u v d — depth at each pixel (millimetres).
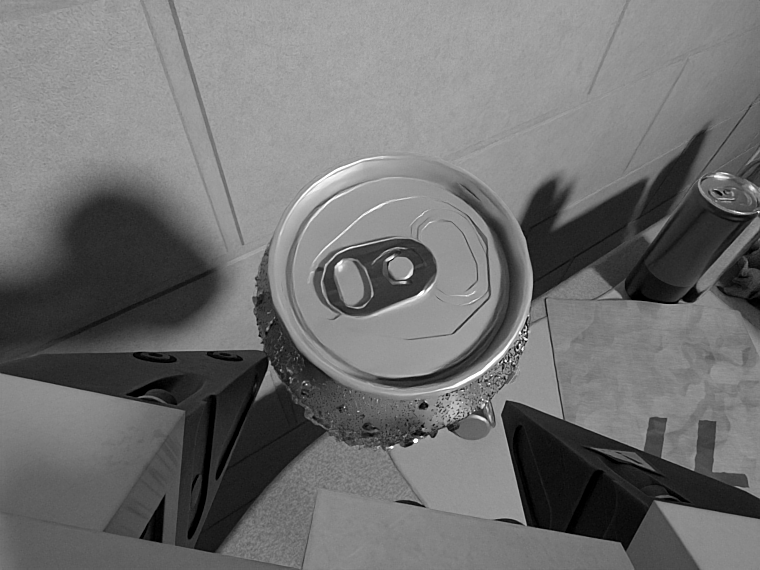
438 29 332
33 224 262
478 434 424
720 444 436
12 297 286
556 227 748
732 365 486
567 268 957
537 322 509
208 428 81
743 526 65
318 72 301
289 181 352
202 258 355
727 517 66
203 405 72
